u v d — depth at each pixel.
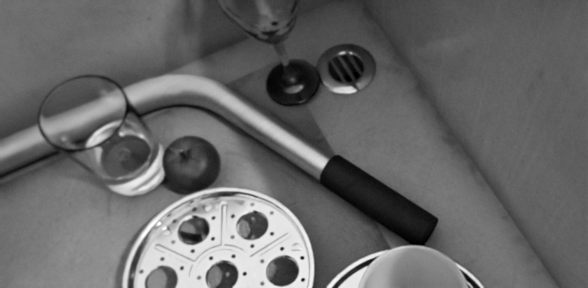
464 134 0.527
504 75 0.402
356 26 0.603
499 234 0.516
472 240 0.514
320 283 0.500
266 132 0.522
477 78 0.444
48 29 0.475
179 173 0.493
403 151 0.548
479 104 0.464
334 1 0.615
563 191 0.405
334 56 0.586
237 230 0.472
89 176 0.540
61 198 0.532
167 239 0.469
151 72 0.572
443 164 0.542
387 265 0.375
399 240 0.515
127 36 0.521
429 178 0.537
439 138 0.552
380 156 0.546
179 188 0.509
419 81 0.570
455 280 0.366
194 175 0.495
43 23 0.469
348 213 0.524
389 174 0.539
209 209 0.477
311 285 0.443
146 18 0.514
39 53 0.490
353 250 0.510
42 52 0.491
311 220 0.521
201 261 0.462
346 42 0.595
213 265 0.462
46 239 0.518
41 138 0.522
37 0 0.449
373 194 0.490
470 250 0.511
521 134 0.422
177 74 0.583
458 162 0.543
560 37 0.320
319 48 0.593
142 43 0.536
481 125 0.481
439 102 0.547
